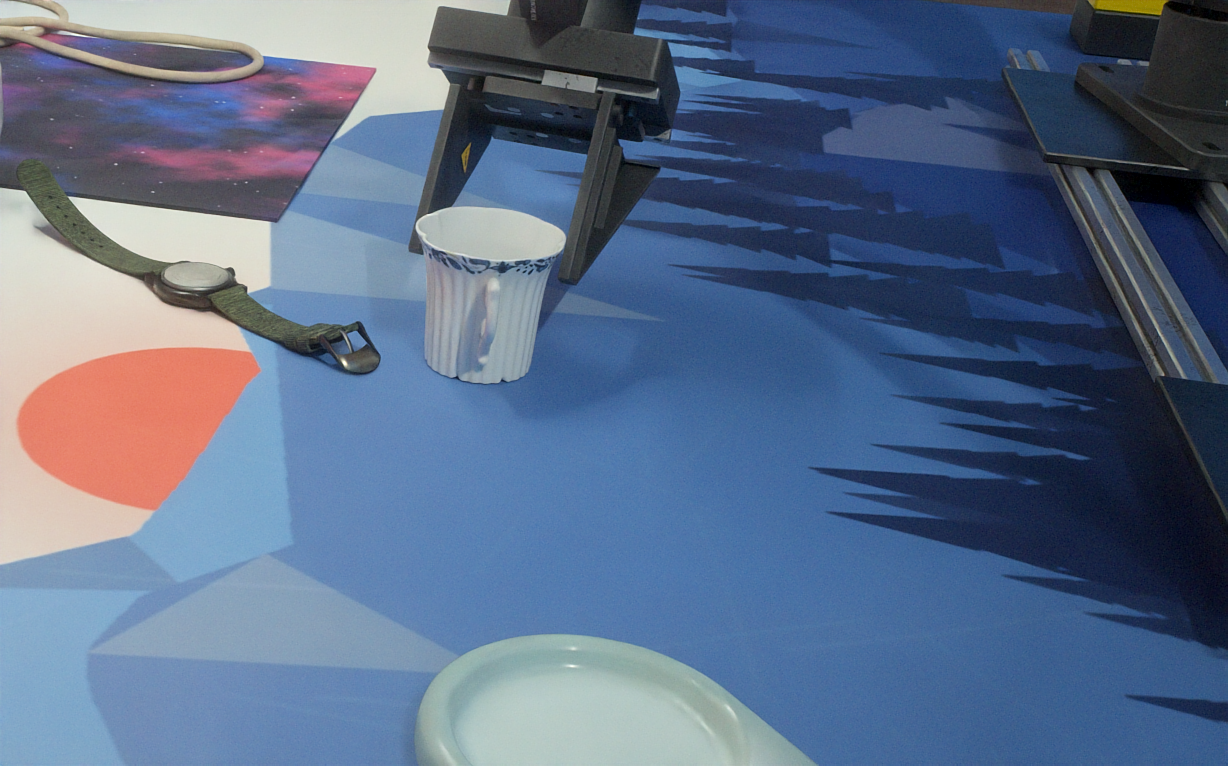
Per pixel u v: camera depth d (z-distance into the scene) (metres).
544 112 0.777
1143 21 1.284
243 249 0.880
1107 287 0.875
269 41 1.244
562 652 0.545
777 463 0.695
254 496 0.654
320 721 0.531
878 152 1.067
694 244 0.912
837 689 0.557
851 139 1.088
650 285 0.858
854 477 0.687
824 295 0.856
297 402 0.726
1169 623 0.600
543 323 0.811
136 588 0.594
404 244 0.895
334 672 0.554
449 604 0.593
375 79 1.167
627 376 0.762
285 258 0.871
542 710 0.526
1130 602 0.612
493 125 0.819
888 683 0.561
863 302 0.849
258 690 0.544
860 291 0.862
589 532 0.640
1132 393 0.768
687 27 1.330
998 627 0.594
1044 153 0.991
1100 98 1.093
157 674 0.550
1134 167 0.981
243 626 0.576
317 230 0.908
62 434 0.692
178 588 0.595
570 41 0.758
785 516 0.657
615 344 0.793
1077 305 0.857
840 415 0.736
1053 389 0.768
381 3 1.360
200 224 0.909
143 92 1.109
